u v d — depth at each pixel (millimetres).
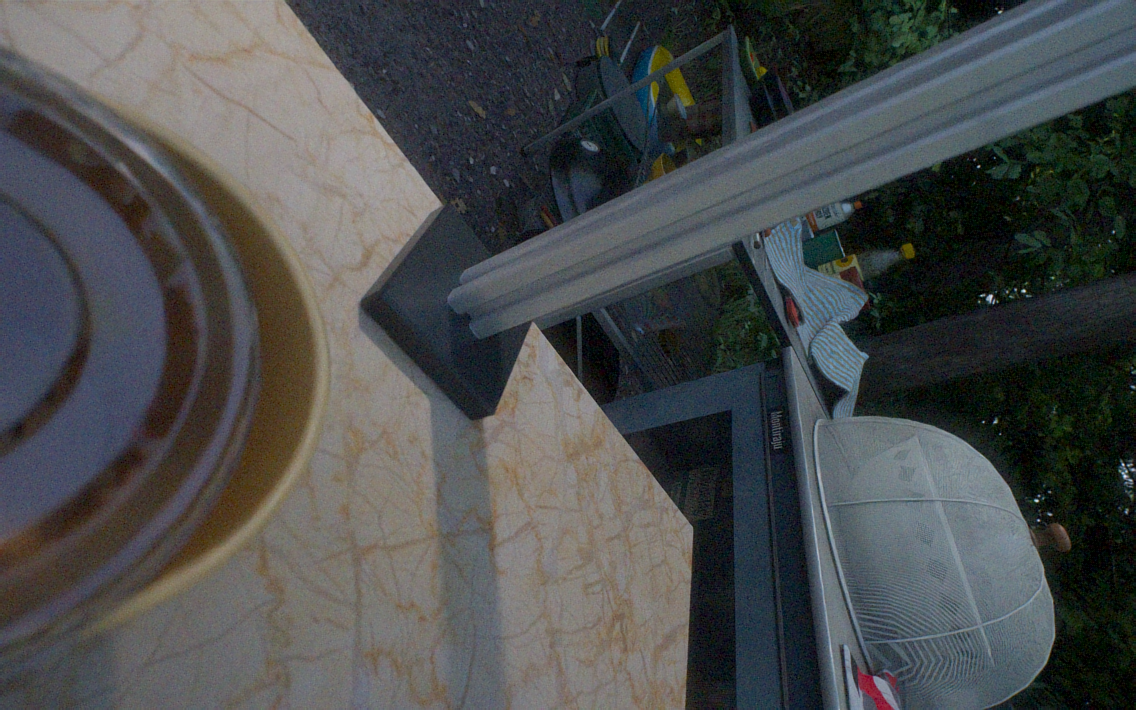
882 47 4417
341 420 158
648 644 259
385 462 166
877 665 578
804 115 143
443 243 200
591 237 164
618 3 3827
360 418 164
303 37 189
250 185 156
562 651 208
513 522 206
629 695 235
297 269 84
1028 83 120
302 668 130
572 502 242
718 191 146
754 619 500
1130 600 3720
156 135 72
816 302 1027
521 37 2336
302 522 140
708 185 146
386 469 166
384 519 160
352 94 201
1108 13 107
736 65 1408
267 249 83
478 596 181
